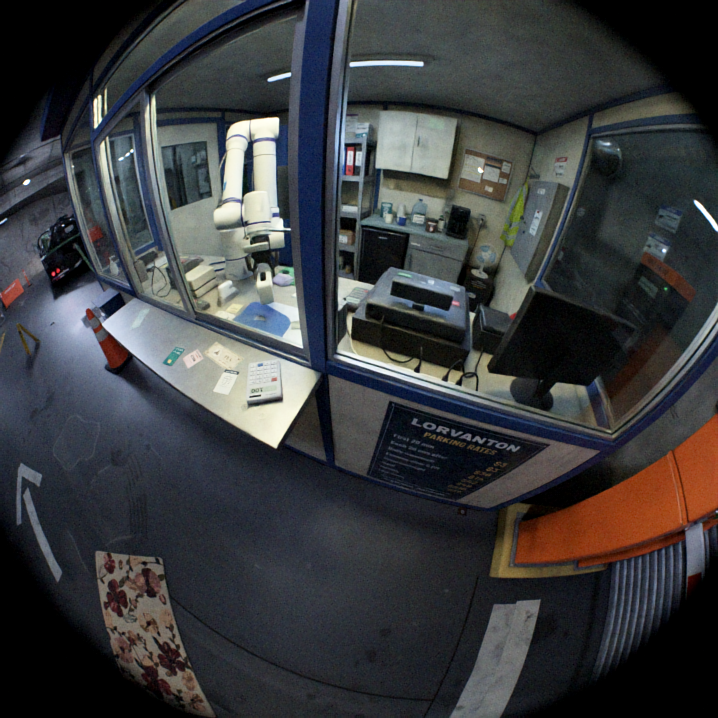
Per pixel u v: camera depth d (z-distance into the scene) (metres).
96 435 1.076
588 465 0.553
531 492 0.799
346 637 0.590
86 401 1.247
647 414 0.345
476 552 0.951
